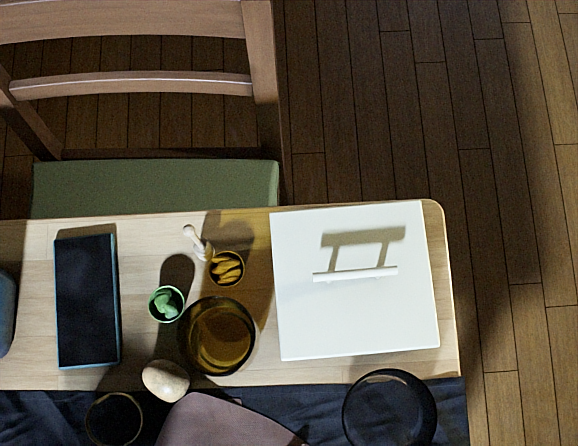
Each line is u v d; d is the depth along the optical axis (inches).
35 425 26.91
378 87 60.61
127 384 27.33
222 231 28.99
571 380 52.97
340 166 58.66
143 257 28.78
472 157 58.50
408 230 25.57
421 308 24.75
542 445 51.66
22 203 58.71
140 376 27.40
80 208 39.73
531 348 53.82
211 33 30.65
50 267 28.79
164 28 30.51
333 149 59.11
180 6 28.88
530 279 55.38
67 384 27.39
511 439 51.90
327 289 25.06
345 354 24.41
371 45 61.81
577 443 51.56
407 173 58.29
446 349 27.30
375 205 25.89
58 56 62.66
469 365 53.65
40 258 28.92
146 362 27.55
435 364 27.15
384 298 24.90
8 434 26.83
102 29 30.65
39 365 27.64
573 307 54.60
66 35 30.99
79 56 62.57
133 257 28.80
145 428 26.76
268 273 28.42
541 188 57.52
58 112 61.03
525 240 56.31
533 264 55.72
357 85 60.73
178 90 35.78
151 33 30.92
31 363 27.67
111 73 34.99
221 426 26.52
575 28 61.75
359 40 61.99
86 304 27.91
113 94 61.32
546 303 54.78
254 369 27.35
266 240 28.81
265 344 27.61
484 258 56.01
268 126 38.09
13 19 29.53
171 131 60.09
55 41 63.14
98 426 26.85
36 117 39.13
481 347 54.01
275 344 27.60
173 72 34.87
